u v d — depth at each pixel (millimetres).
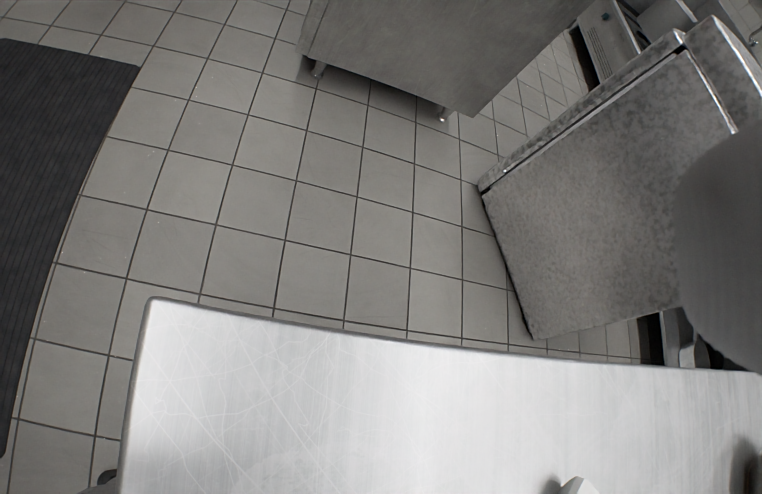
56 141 876
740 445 242
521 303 1324
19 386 689
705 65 653
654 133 797
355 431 127
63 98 911
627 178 891
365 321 1112
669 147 772
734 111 626
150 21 1108
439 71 1185
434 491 131
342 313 1092
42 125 867
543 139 1112
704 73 661
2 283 728
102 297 838
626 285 951
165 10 1145
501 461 146
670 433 199
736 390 259
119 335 832
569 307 1139
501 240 1354
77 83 942
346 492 119
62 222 835
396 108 1421
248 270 1019
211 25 1204
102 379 784
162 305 114
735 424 245
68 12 986
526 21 957
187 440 105
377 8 974
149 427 101
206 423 109
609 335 1550
